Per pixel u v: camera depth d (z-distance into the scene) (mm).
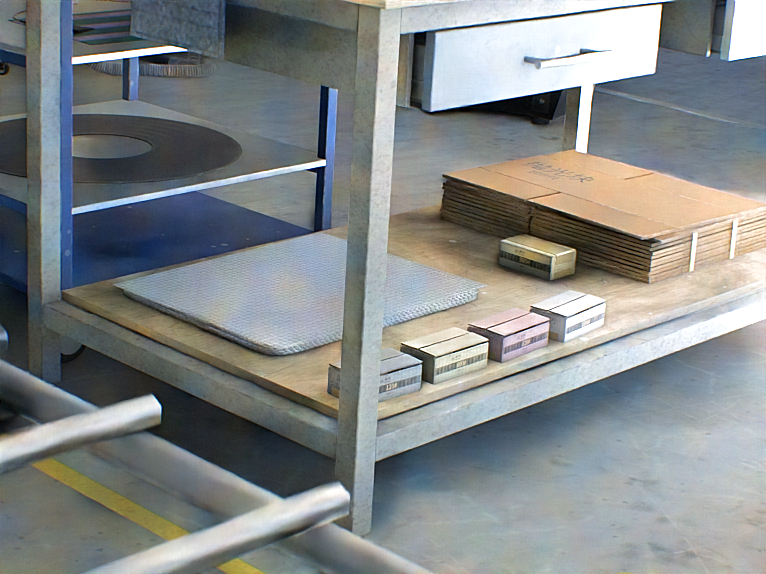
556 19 2501
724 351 3369
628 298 3049
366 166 2301
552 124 5187
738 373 3258
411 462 2788
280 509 256
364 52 2265
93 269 3182
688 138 5112
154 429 2857
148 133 3514
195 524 2535
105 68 5475
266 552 2463
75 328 2846
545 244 3167
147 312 2840
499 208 3352
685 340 2977
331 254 3135
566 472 2784
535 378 2699
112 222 3473
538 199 3302
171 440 2818
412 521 2584
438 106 2365
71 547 2444
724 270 3239
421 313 2896
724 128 5269
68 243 2996
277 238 3431
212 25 2430
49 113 2811
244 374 2623
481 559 2480
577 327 2831
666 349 2941
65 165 2949
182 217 3534
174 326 2784
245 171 3282
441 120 5154
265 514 254
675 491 2737
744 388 3185
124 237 3381
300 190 4320
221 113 5082
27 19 2775
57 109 2820
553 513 2637
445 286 2996
